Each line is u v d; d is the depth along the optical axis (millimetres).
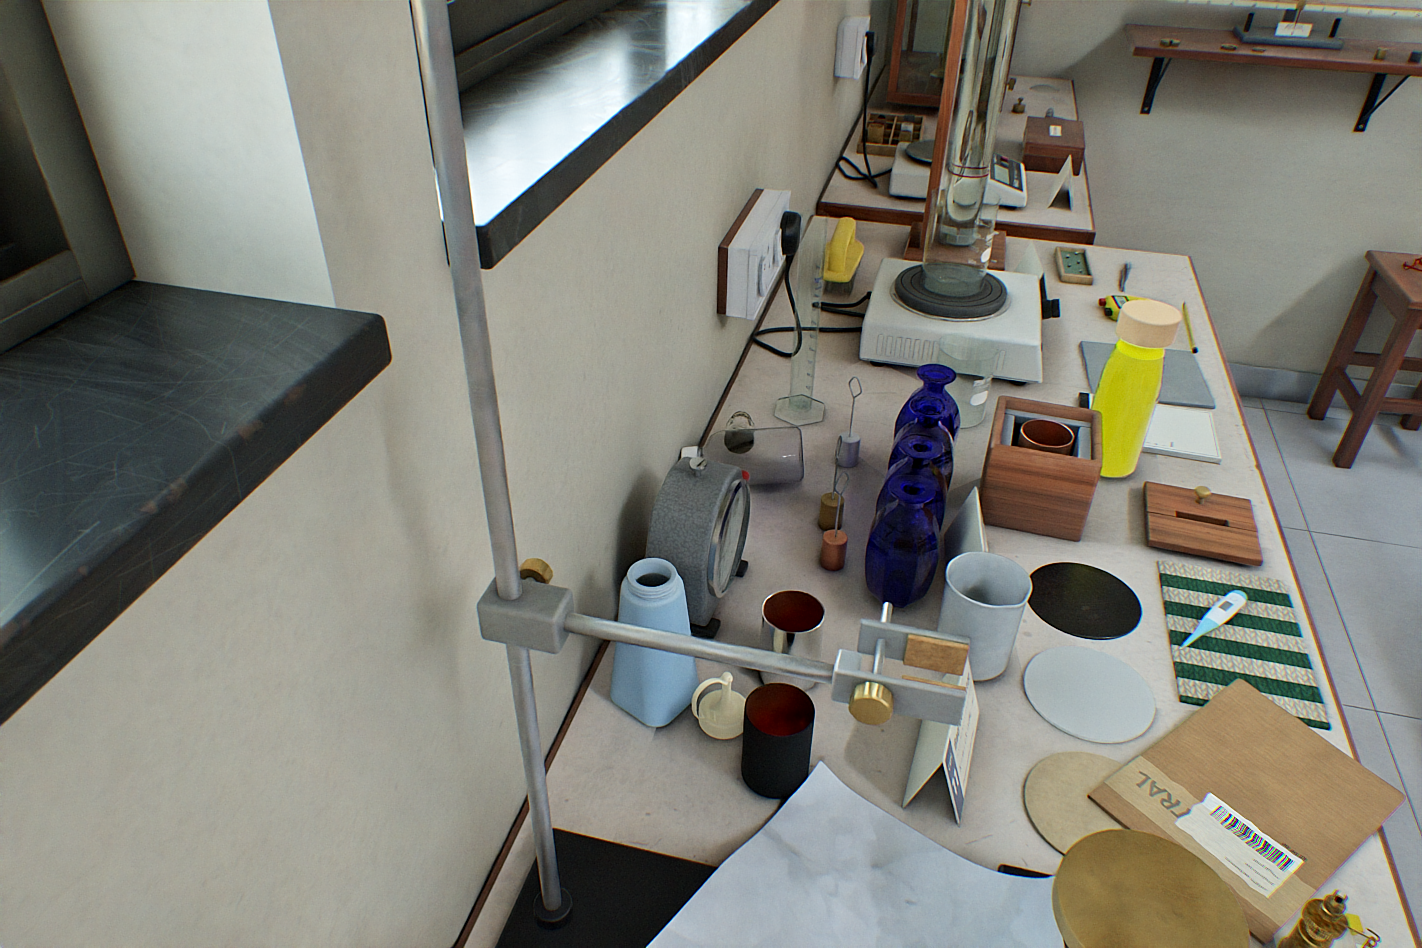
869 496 1110
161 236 436
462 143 375
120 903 363
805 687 870
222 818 414
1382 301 2582
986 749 826
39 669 281
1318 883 727
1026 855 746
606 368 811
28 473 328
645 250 864
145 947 380
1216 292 2864
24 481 325
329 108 408
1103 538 1056
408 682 558
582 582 840
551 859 638
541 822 613
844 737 834
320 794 486
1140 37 2407
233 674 406
